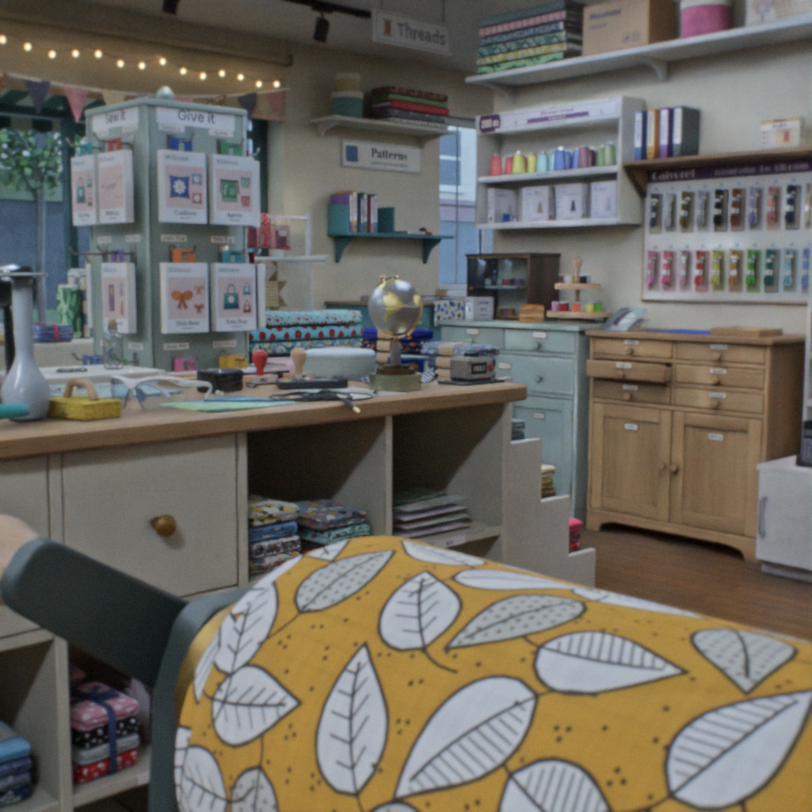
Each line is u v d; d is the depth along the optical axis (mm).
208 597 344
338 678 248
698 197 4663
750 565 4206
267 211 6902
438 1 5747
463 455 2242
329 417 1815
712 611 3628
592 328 4764
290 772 245
